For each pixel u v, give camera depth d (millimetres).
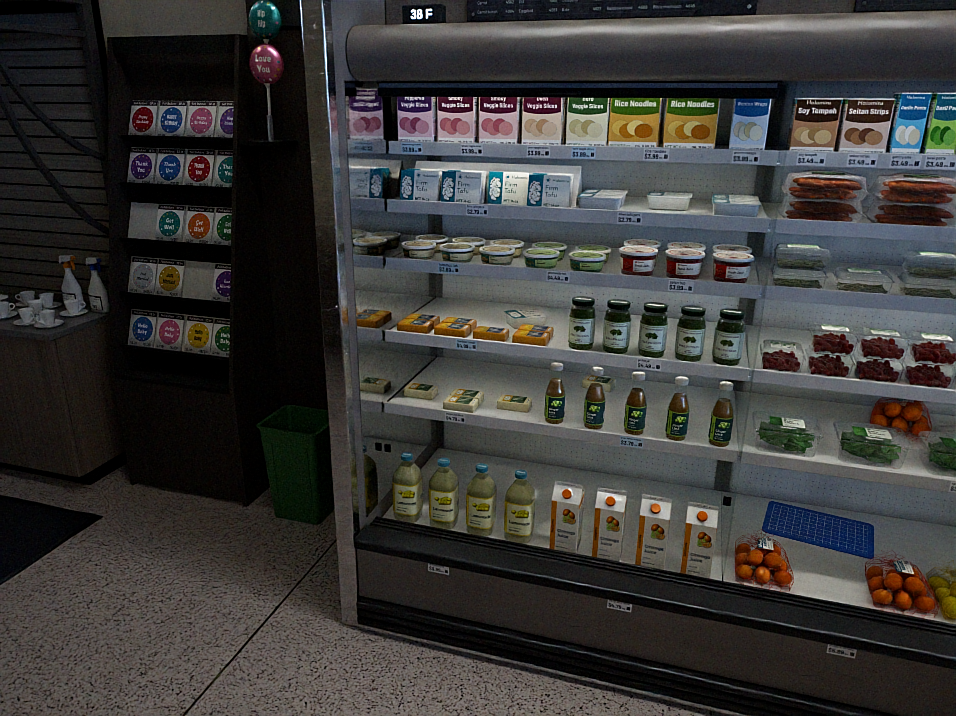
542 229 2737
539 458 3057
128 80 3214
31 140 3443
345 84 2053
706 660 2191
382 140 2322
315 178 2060
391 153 2365
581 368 2869
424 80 2065
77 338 3322
